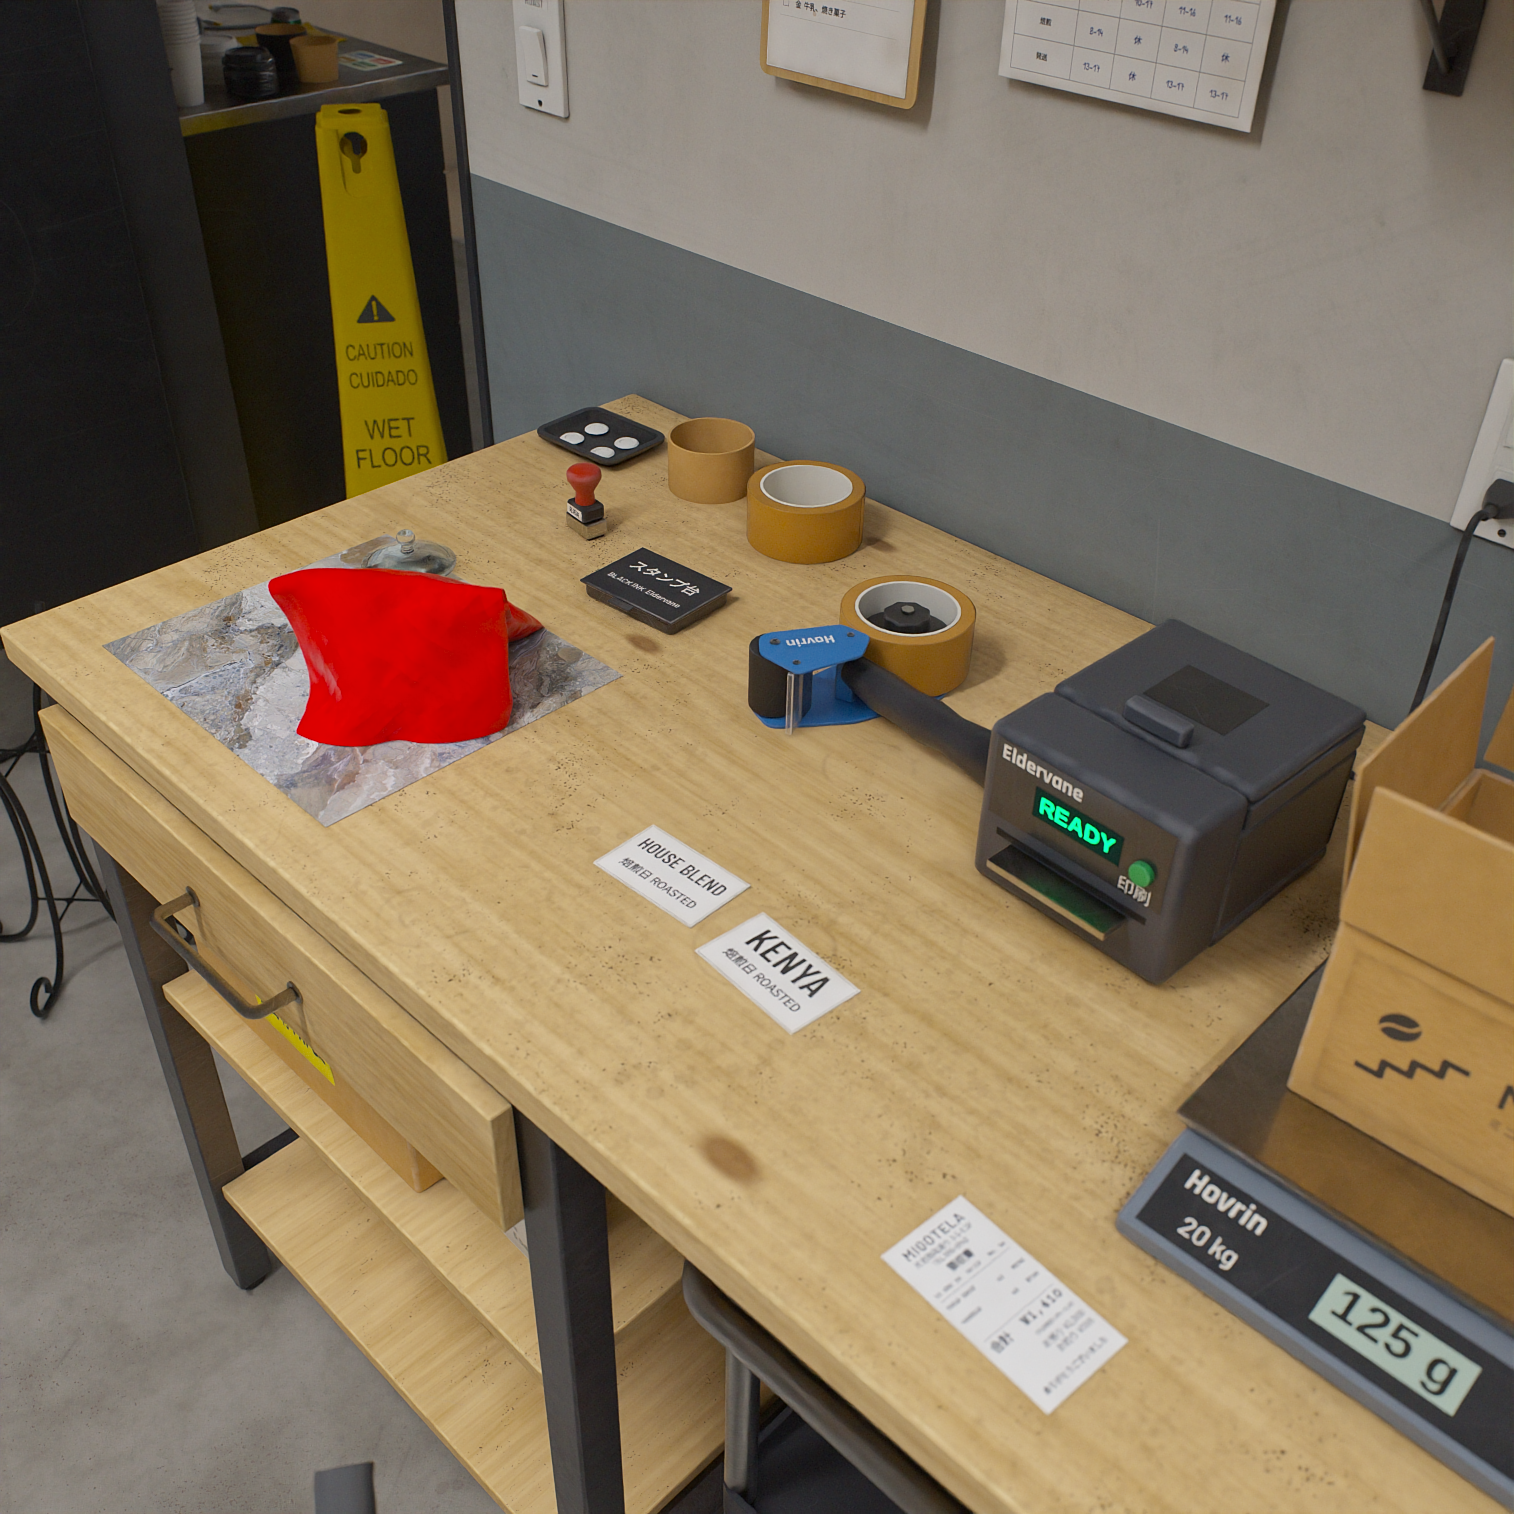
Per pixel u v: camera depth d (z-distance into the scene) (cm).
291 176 255.3
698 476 141.0
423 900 98.1
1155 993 92.8
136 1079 199.8
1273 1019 85.1
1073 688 96.6
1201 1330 74.5
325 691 112.7
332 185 235.6
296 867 100.4
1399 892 70.1
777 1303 75.4
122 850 124.4
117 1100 197.0
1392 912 71.0
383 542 135.3
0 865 233.0
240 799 106.0
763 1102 85.4
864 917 97.7
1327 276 104.7
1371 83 97.5
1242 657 99.9
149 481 250.1
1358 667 115.6
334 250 240.9
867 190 129.5
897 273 131.0
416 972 93.0
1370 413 106.6
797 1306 75.1
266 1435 161.4
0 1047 203.8
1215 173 107.3
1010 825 96.0
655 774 109.2
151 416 245.5
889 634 114.9
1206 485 118.3
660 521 139.6
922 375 133.8
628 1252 123.2
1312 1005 86.0
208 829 106.6
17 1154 189.9
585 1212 98.5
